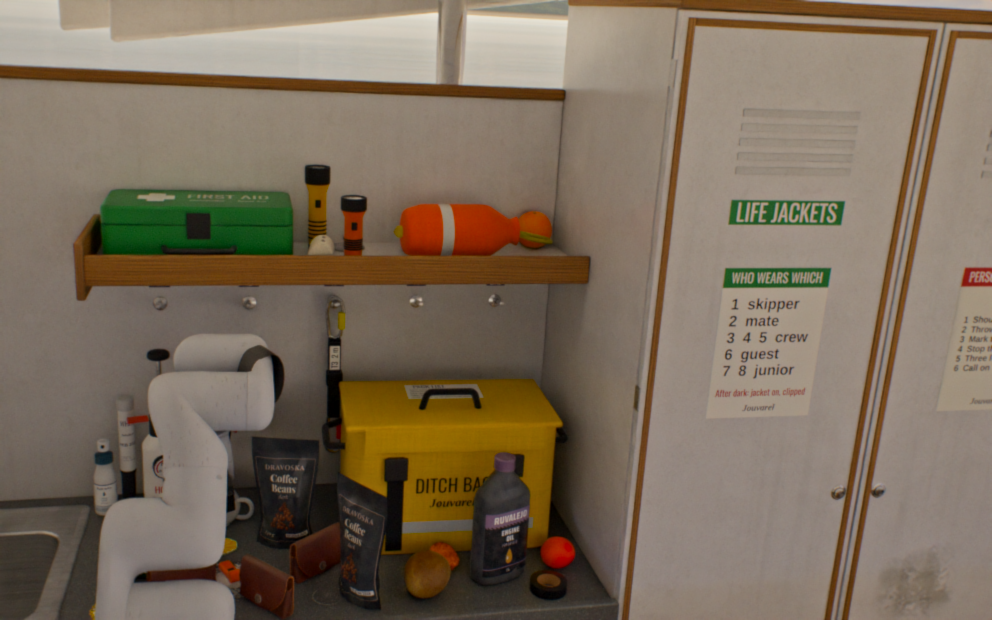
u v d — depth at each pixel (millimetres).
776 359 1691
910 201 1663
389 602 1745
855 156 1611
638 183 1647
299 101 1911
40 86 1807
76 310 1937
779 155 1580
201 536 1317
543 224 2014
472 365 2151
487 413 1892
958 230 1693
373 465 1832
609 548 1803
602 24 1804
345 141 1952
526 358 2174
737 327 1657
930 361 1760
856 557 1850
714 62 1514
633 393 1679
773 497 1775
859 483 1811
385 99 1944
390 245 2005
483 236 1894
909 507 1845
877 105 1593
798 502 1789
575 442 1980
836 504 1808
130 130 1861
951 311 1738
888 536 1855
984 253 1717
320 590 1769
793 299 1664
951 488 1853
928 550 1885
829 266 1661
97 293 1936
